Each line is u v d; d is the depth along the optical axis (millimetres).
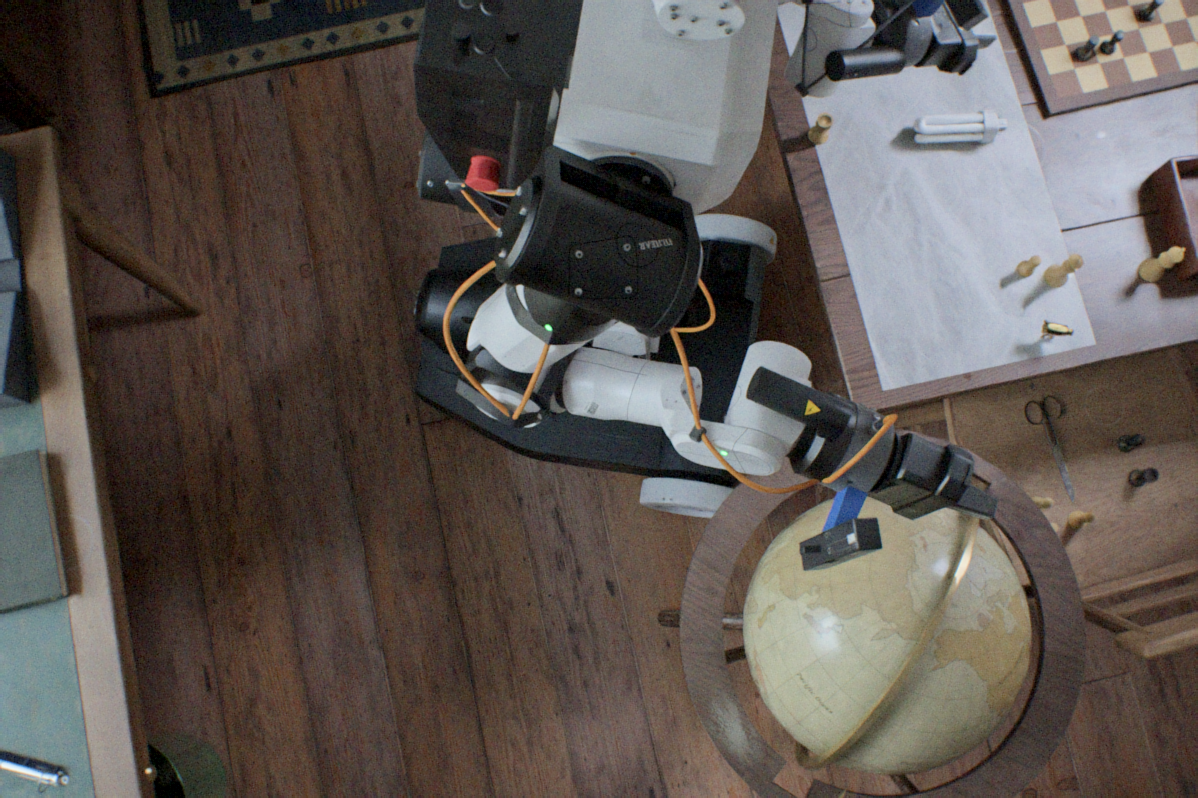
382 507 2226
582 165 898
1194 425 2272
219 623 2179
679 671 2170
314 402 2265
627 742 2144
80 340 1529
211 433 2251
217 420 2256
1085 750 2147
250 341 2288
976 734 1277
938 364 1531
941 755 1281
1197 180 1579
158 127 2377
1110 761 2143
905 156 1588
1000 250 1563
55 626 1443
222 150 2368
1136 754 2146
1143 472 1749
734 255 2071
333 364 2281
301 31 2416
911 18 1265
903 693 1229
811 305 2314
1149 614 2198
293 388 2271
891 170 1584
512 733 2145
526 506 2229
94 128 2375
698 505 2033
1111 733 2153
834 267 1557
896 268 1556
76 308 1538
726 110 903
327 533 2215
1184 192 1575
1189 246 1514
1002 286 1553
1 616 1445
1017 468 1798
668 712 2155
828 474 1058
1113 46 1593
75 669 1433
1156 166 1591
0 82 2050
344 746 2137
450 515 2224
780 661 1304
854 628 1244
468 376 1081
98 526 1470
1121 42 1613
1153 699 2166
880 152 1589
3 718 1420
